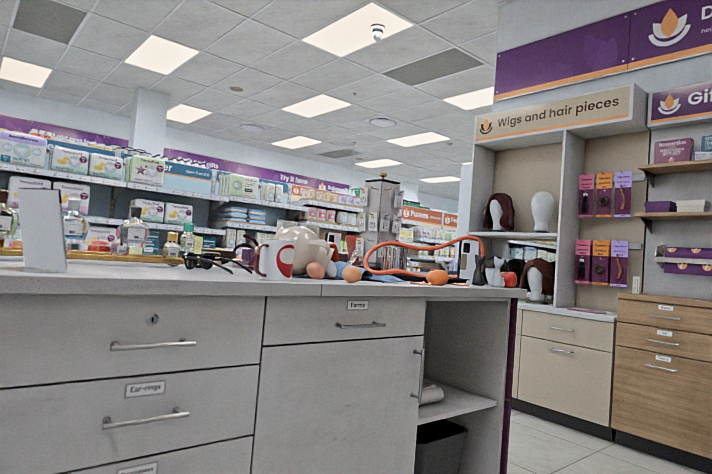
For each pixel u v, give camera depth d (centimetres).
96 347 87.1
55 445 83.2
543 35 385.7
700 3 301.8
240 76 647.4
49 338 82.3
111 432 89.0
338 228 533.0
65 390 84.0
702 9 300.6
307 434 117.8
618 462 254.8
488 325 183.8
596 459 256.5
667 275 300.6
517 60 399.8
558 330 309.3
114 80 705.5
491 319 183.0
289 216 532.1
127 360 90.6
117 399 89.5
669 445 257.2
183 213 422.7
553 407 307.2
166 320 95.2
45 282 78.8
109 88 745.3
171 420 96.1
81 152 371.3
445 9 434.9
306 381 117.3
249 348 107.1
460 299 159.5
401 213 654.7
